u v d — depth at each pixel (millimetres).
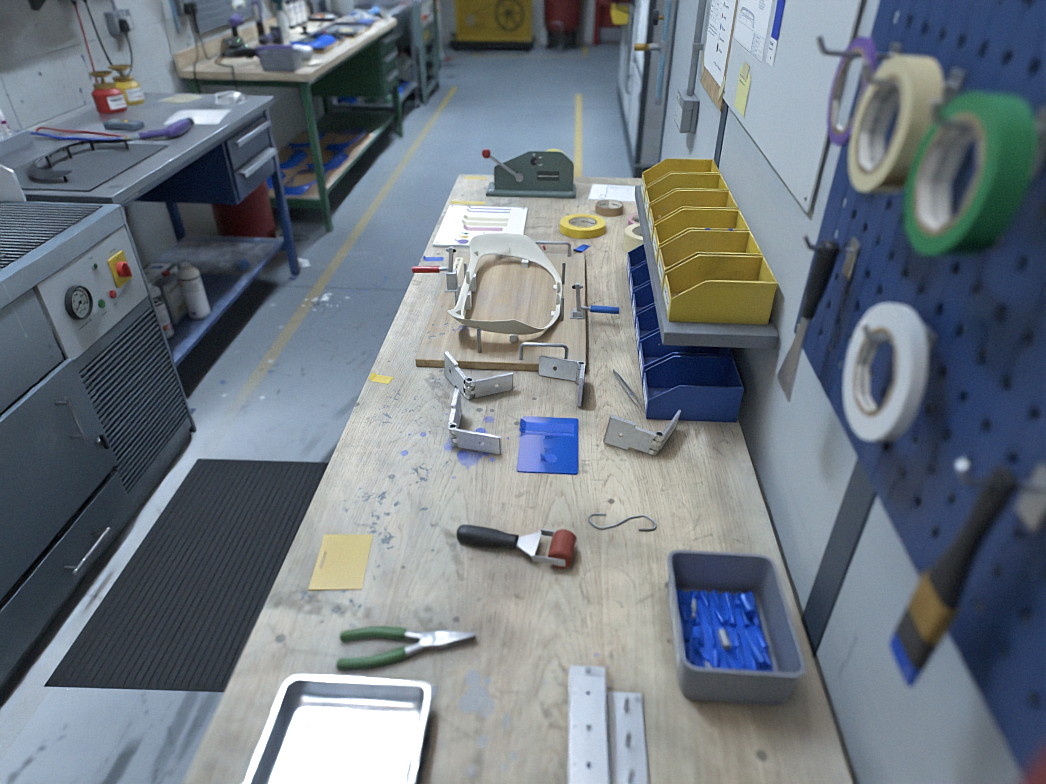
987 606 529
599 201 2142
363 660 848
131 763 1666
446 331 1492
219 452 2598
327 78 5446
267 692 828
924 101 568
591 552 1006
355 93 5494
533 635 892
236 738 783
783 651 838
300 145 5081
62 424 1927
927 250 522
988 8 560
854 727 807
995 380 528
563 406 1299
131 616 1992
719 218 1375
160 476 2463
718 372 1316
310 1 5782
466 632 881
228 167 3050
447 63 8942
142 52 3573
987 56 558
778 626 860
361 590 950
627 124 5875
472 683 836
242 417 2775
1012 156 453
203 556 2174
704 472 1149
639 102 4878
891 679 723
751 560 914
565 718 802
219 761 763
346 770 753
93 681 1833
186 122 2827
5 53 2731
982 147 468
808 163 1004
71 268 1962
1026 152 453
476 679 841
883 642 743
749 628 891
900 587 710
